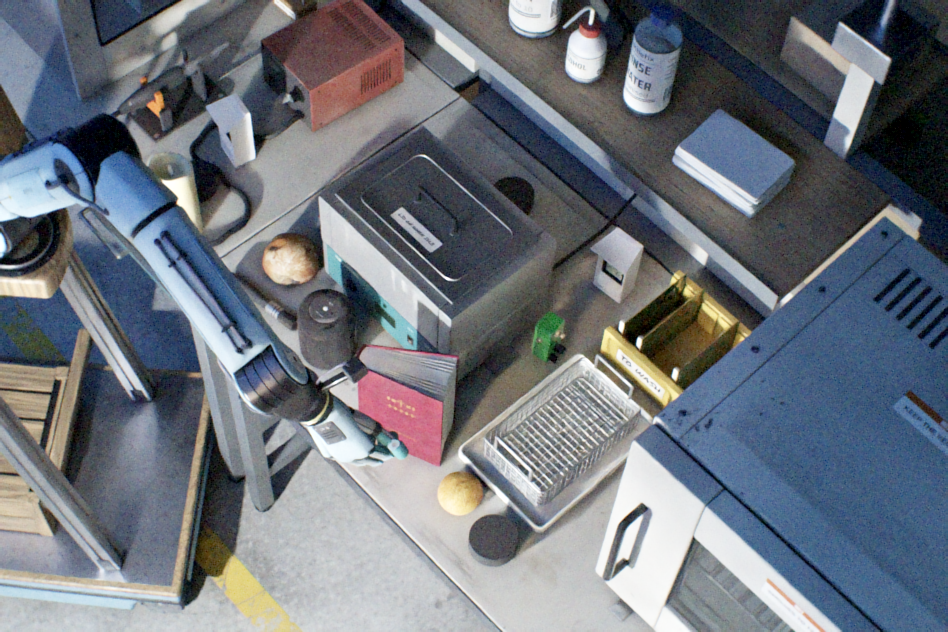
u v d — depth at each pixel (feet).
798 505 5.766
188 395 10.758
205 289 5.976
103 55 9.079
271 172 8.944
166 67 9.408
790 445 5.920
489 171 9.012
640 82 7.102
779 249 6.888
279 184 8.894
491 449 7.698
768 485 5.813
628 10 7.745
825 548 5.662
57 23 9.592
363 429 6.435
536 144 9.128
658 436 5.938
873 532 5.707
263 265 8.455
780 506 5.761
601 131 7.254
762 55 7.603
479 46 7.548
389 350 7.444
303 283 8.492
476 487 7.688
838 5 7.392
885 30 6.531
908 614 5.508
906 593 5.559
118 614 10.353
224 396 9.945
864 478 5.844
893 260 6.473
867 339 6.227
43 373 10.216
